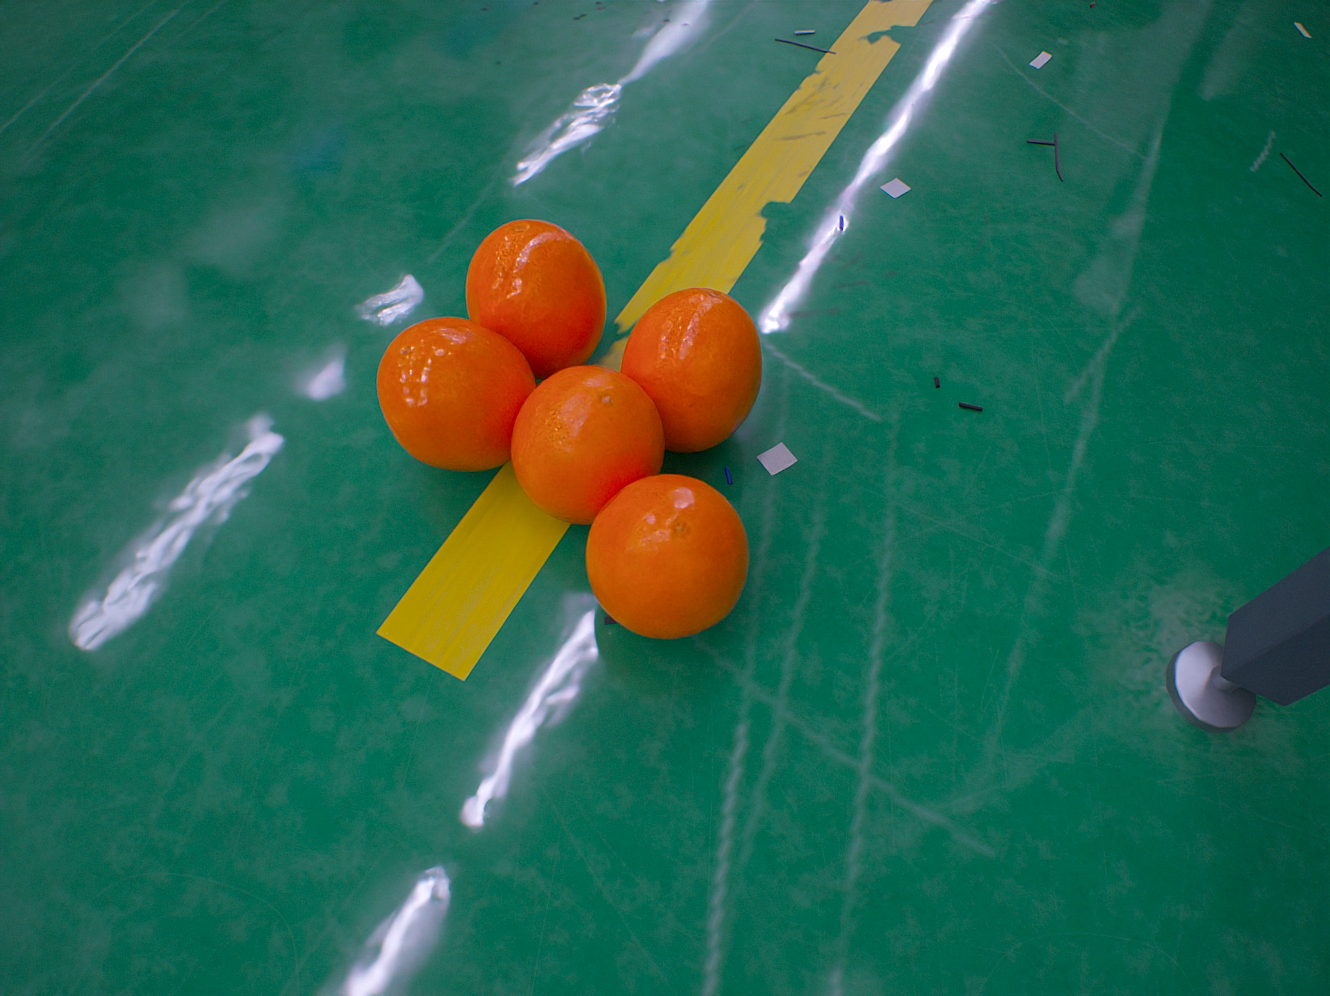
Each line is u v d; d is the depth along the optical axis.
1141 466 0.469
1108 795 0.368
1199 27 0.775
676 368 0.384
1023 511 0.445
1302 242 0.599
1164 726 0.388
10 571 0.380
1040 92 0.668
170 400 0.439
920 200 0.575
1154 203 0.602
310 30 0.638
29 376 0.441
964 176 0.595
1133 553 0.437
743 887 0.338
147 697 0.356
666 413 0.397
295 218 0.520
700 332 0.382
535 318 0.401
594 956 0.320
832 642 0.397
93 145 0.550
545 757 0.359
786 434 0.460
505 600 0.394
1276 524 0.456
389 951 0.314
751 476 0.443
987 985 0.324
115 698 0.354
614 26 0.665
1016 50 0.702
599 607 0.397
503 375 0.378
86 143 0.551
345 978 0.307
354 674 0.370
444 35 0.642
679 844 0.345
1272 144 0.671
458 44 0.636
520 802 0.348
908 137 0.614
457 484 0.426
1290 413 0.502
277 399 0.445
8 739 0.338
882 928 0.333
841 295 0.519
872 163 0.593
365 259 0.504
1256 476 0.473
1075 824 0.361
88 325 0.463
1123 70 0.705
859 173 0.585
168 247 0.500
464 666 0.376
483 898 0.327
